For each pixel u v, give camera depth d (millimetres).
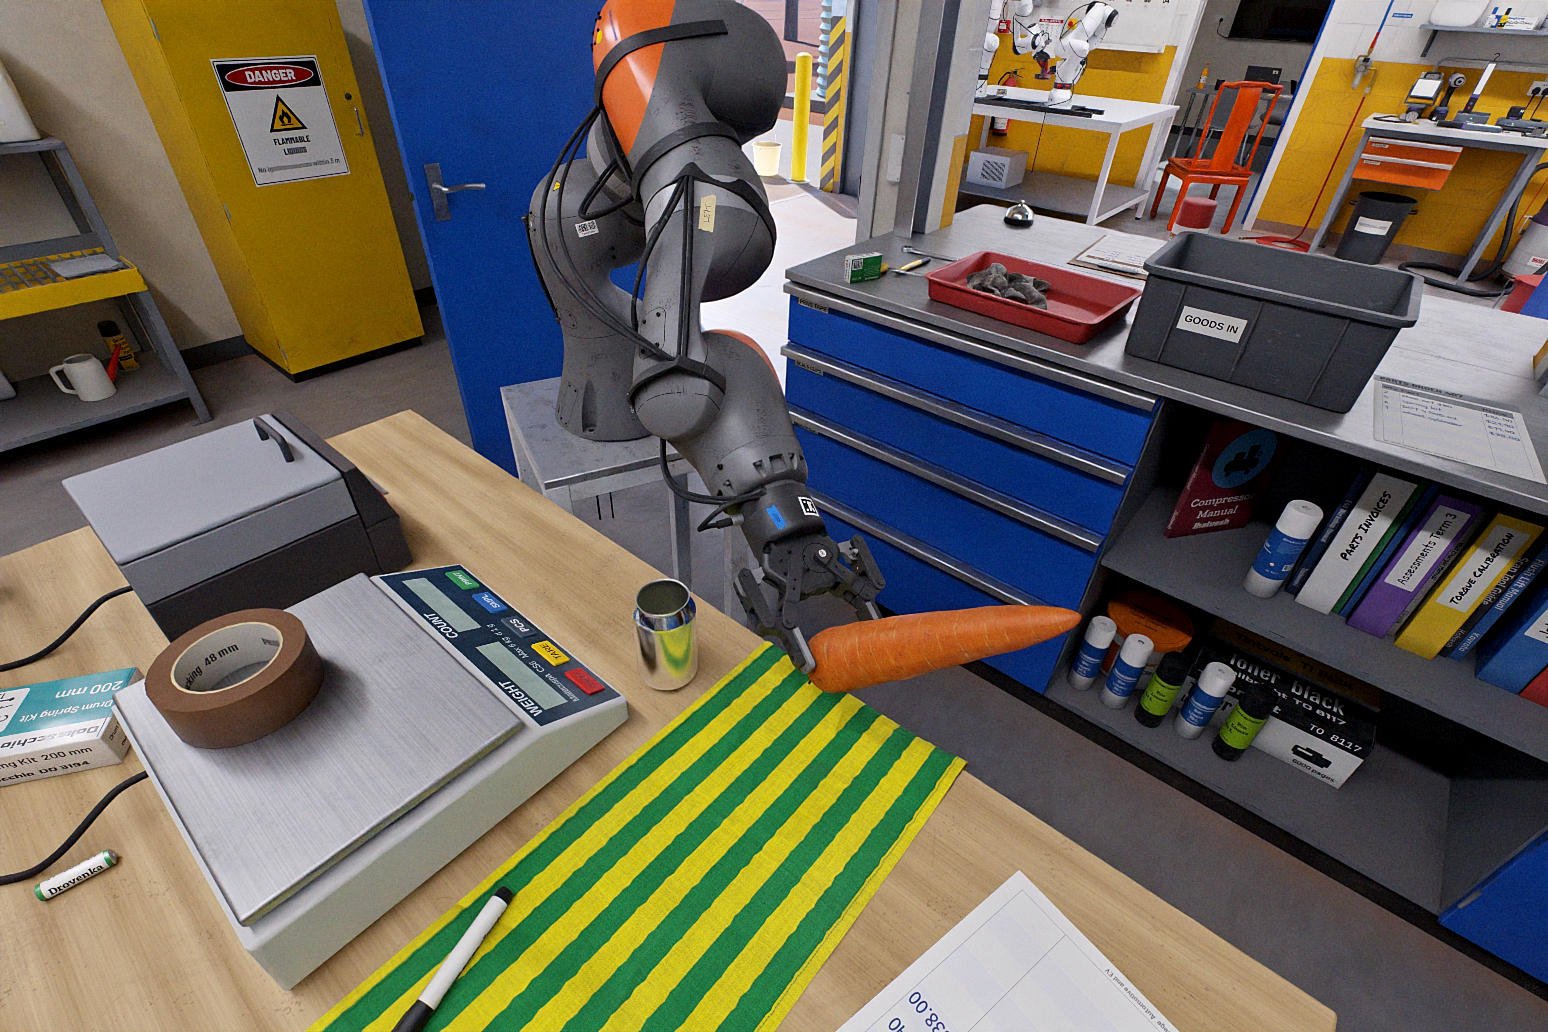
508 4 1945
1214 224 5985
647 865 624
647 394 683
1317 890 1534
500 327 2349
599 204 1098
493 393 2439
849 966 566
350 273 3163
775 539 661
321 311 3136
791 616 639
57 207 2744
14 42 2501
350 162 2989
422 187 2002
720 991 548
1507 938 1322
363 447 1148
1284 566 1415
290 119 2776
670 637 722
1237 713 1595
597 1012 535
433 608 760
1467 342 1468
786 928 586
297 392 3150
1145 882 1536
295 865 513
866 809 673
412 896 598
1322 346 1164
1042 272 1629
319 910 518
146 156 2875
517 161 2148
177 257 3078
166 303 3113
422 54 1862
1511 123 4506
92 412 2675
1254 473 1559
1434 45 4772
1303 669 1693
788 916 594
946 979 560
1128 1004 550
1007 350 1435
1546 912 1259
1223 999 556
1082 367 1344
